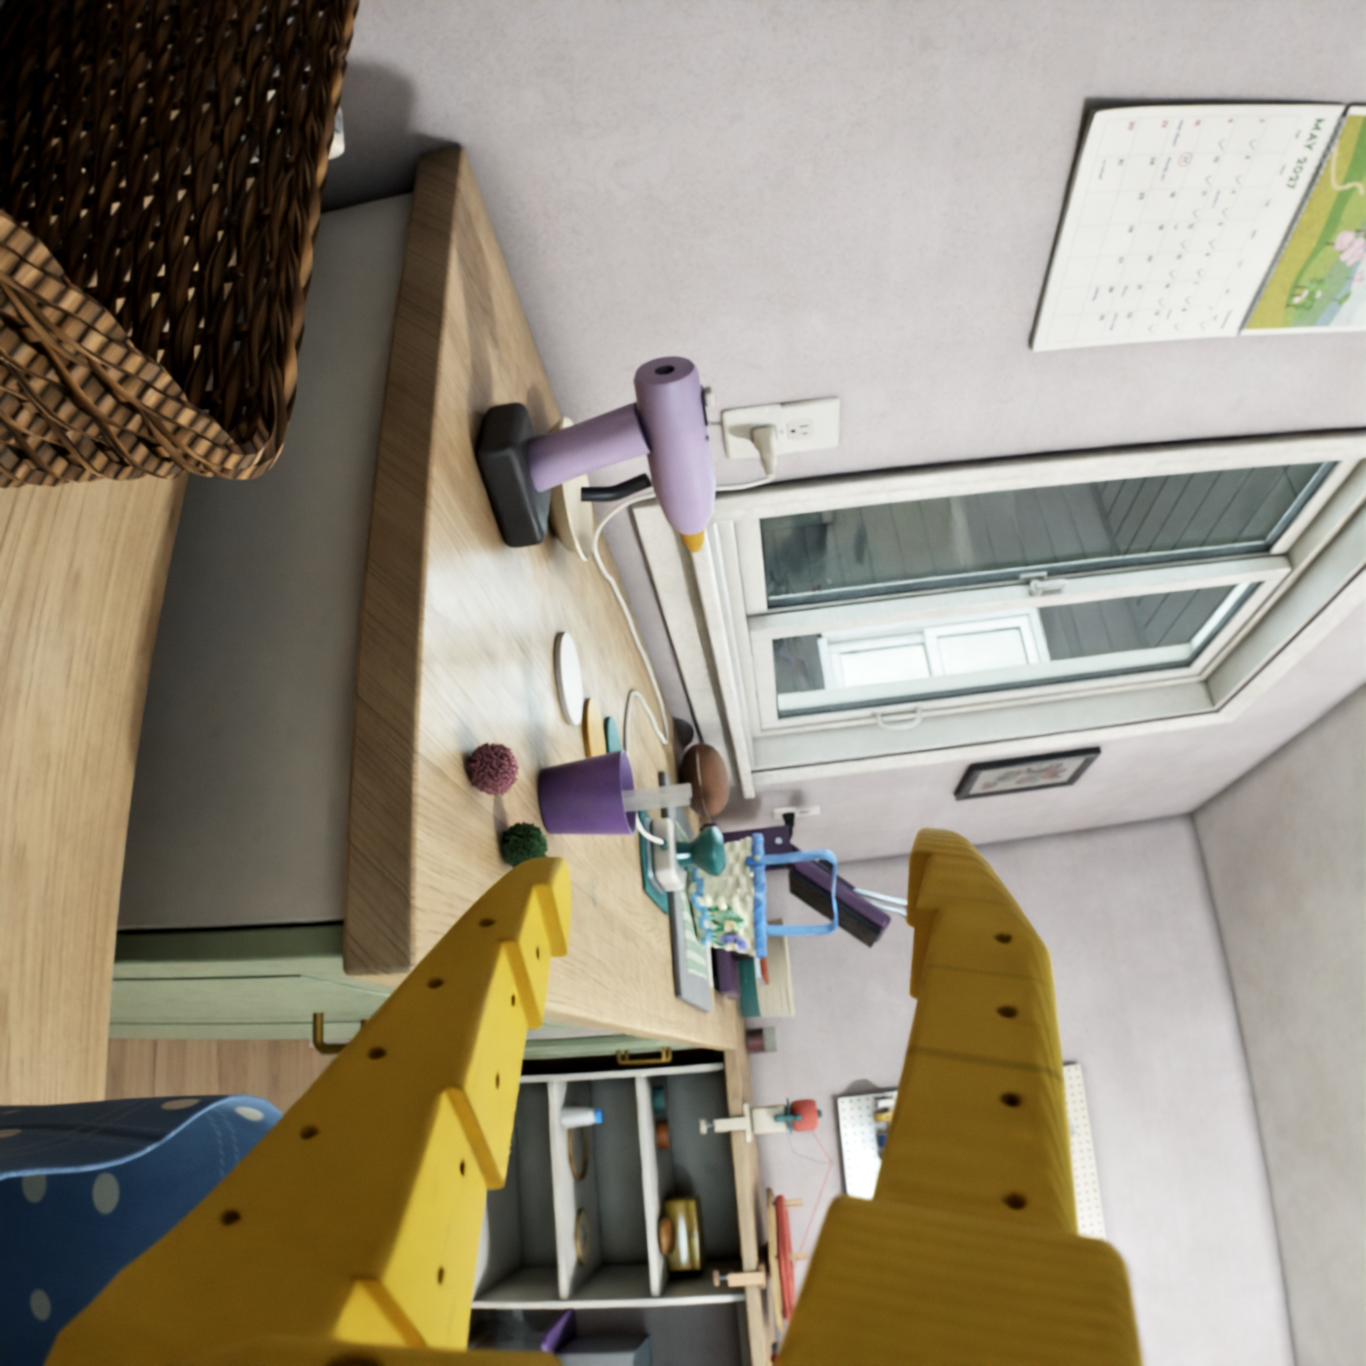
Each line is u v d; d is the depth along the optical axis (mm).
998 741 1995
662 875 1099
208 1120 211
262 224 253
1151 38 562
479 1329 2381
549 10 535
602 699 964
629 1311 2510
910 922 106
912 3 544
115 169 260
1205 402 959
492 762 496
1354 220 706
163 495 412
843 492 1061
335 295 597
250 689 476
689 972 1325
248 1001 592
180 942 424
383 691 442
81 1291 199
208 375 232
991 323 840
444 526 508
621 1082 2776
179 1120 172
